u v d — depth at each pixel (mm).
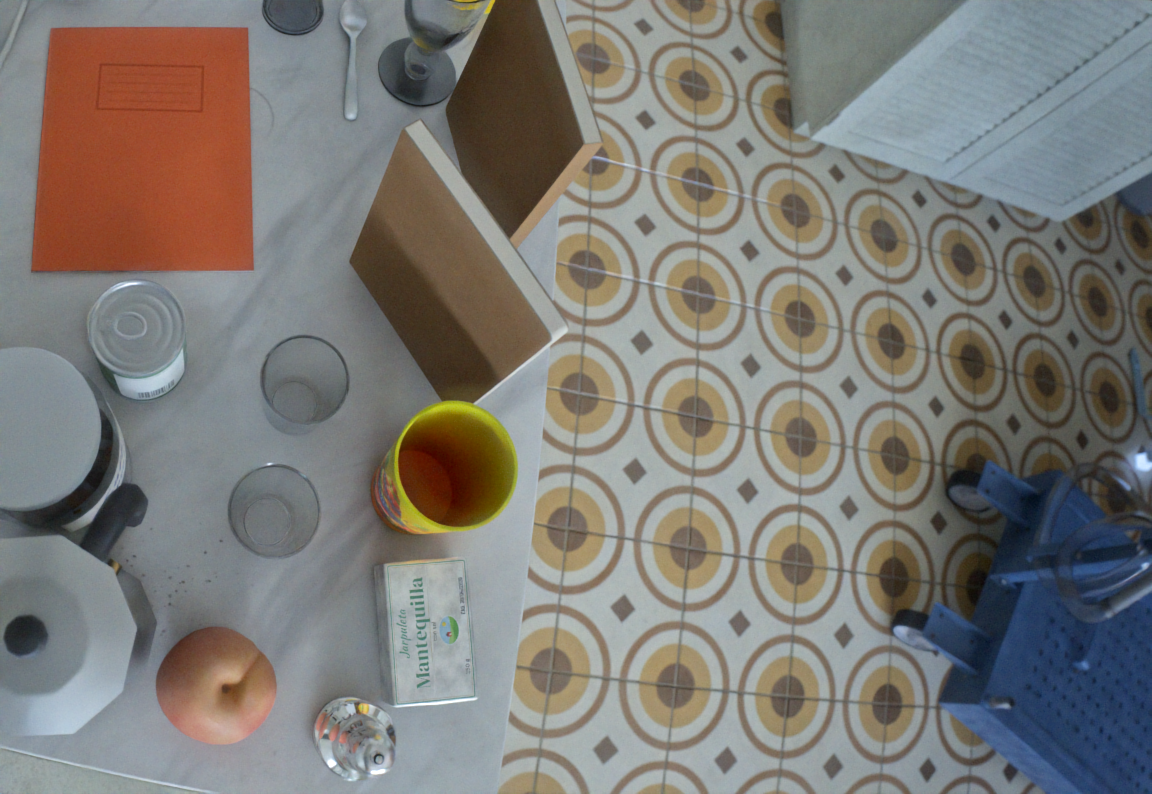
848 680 1467
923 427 1630
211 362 685
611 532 1538
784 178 1786
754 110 1835
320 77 767
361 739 509
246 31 774
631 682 1459
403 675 584
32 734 416
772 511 1562
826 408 1631
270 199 729
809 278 1716
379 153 747
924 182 1815
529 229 646
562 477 1564
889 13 1477
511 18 595
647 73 1845
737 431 1607
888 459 1605
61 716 416
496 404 687
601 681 1456
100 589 436
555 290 1673
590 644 1476
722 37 1891
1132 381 1697
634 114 1807
